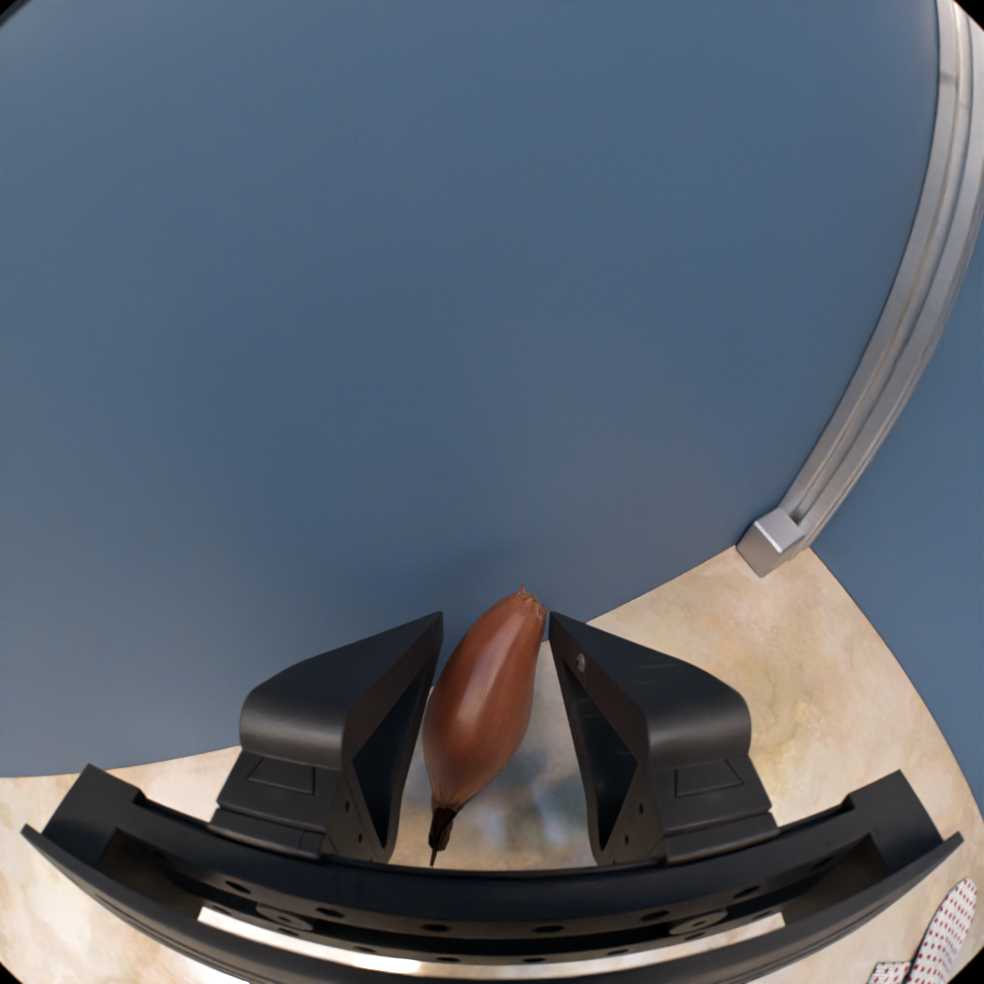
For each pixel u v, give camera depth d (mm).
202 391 64
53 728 100
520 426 102
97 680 95
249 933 101
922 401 159
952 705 147
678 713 64
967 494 141
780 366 137
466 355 83
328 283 62
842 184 85
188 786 144
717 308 102
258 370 66
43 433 51
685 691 71
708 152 68
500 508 121
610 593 205
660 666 84
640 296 90
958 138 65
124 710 111
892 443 184
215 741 152
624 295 88
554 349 91
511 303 79
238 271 54
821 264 107
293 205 51
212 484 76
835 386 175
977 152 58
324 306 64
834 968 70
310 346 68
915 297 131
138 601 85
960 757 131
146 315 51
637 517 162
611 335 94
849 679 190
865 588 217
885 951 61
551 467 118
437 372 83
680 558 220
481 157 57
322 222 55
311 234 56
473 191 61
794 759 163
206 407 66
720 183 75
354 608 124
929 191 95
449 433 95
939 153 78
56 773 122
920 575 176
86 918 73
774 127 66
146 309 50
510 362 88
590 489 134
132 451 63
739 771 57
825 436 203
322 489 90
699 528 203
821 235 98
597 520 149
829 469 211
